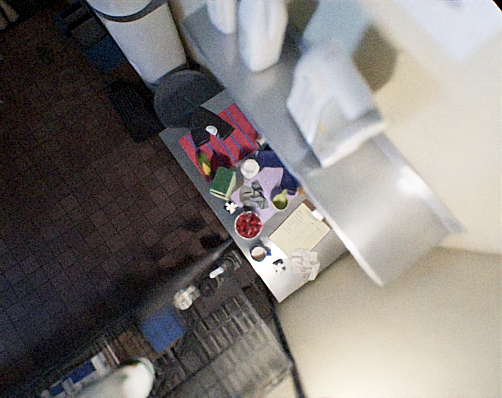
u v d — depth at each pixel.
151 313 0.204
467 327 0.444
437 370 0.411
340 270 1.026
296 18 0.637
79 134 2.146
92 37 1.809
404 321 0.548
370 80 0.556
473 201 0.526
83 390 0.551
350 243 0.626
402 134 0.573
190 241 2.035
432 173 0.570
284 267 1.094
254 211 1.164
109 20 1.235
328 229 1.153
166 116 1.545
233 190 1.179
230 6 0.610
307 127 0.575
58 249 2.021
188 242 2.034
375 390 0.448
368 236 0.629
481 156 0.453
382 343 0.532
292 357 0.640
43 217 2.053
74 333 1.940
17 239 2.030
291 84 0.680
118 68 2.226
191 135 1.204
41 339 1.934
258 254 1.134
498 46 0.338
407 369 0.445
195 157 1.194
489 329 0.416
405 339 0.504
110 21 1.240
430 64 0.429
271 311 1.024
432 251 0.717
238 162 1.196
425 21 0.395
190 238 2.038
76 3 1.885
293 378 0.562
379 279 0.615
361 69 0.558
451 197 0.567
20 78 2.207
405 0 0.401
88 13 1.801
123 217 2.057
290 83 0.681
